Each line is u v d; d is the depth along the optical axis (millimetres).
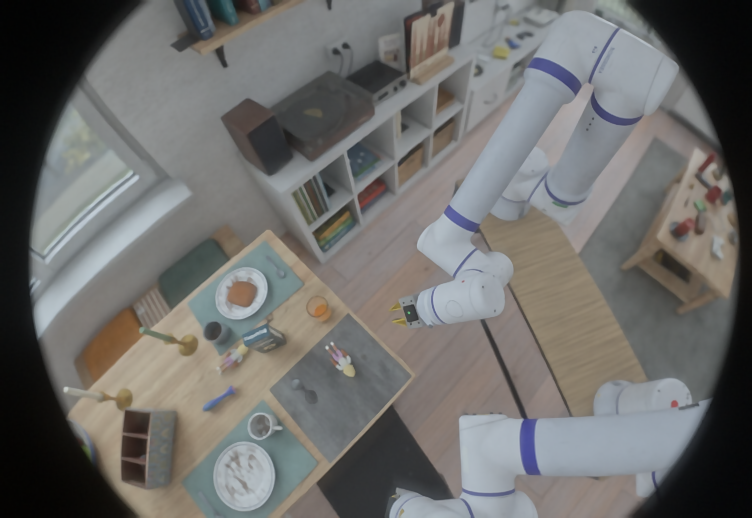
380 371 1027
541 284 1189
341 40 1467
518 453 495
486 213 762
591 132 705
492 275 672
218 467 904
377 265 2024
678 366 1603
